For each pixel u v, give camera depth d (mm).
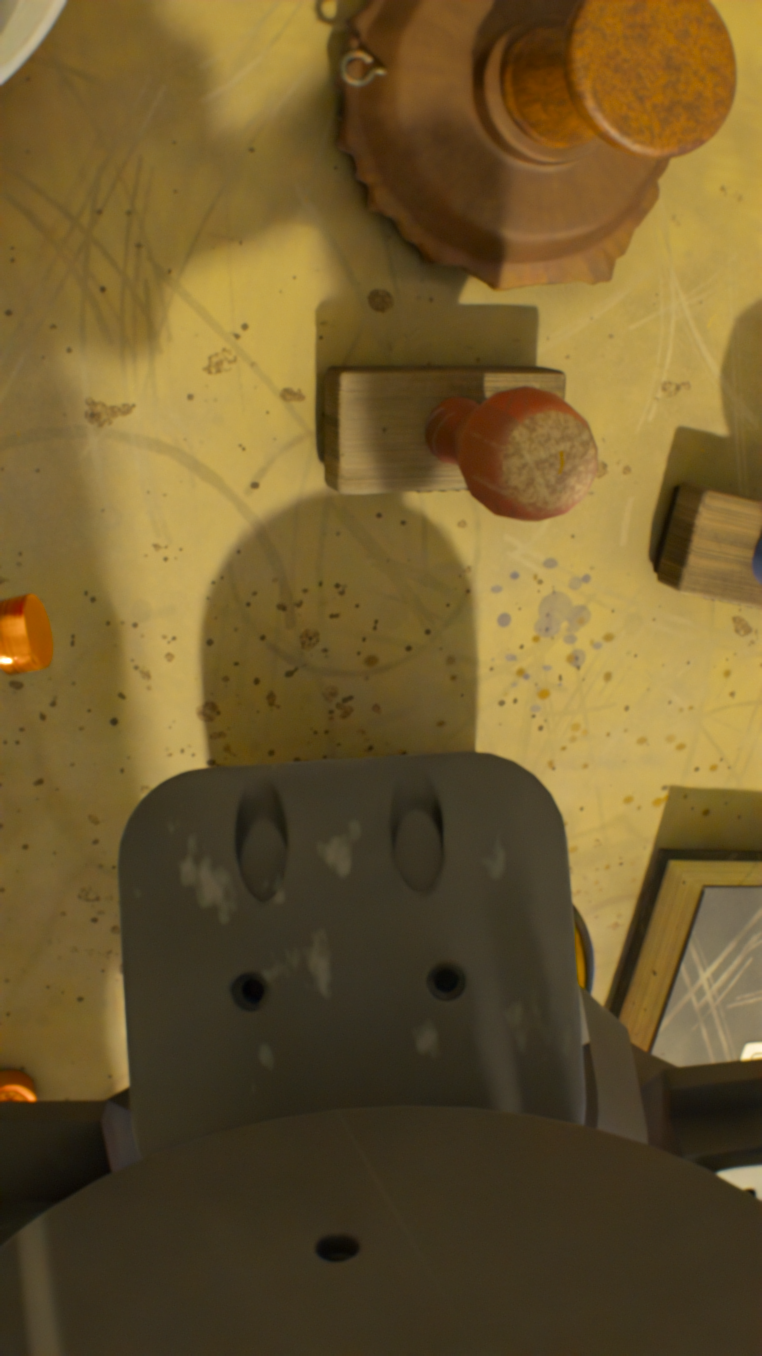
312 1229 77
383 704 347
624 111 229
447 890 120
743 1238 74
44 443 292
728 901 379
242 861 123
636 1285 71
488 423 258
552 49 250
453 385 302
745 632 383
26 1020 342
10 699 310
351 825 122
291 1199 81
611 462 347
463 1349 66
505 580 348
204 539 314
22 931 332
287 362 306
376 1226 78
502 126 270
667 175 323
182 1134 116
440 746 358
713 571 347
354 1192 81
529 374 308
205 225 287
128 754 326
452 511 335
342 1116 91
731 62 232
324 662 337
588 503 348
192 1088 117
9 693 309
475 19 267
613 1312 68
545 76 252
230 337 299
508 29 263
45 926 334
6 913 329
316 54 281
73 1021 347
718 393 351
